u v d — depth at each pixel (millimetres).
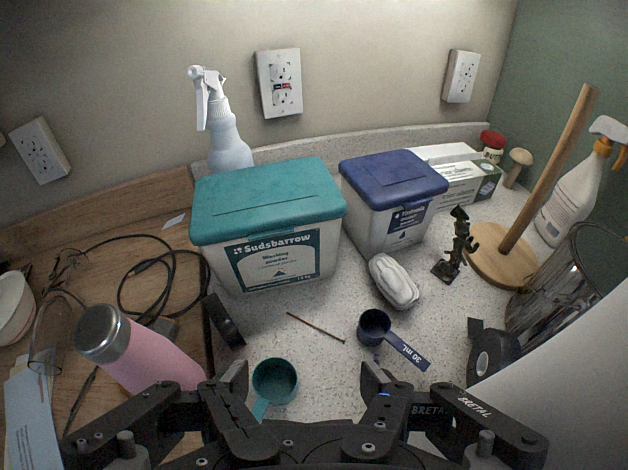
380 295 367
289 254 324
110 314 165
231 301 368
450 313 340
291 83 399
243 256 305
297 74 390
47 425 220
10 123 277
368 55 416
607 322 53
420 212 362
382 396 84
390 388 101
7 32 188
